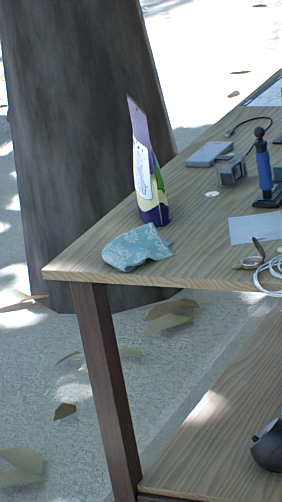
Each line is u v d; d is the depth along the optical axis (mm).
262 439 2679
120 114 3972
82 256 2551
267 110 3294
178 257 2464
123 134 3995
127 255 2463
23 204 4248
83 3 3831
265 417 2941
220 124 3246
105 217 2741
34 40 3889
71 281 2561
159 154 4116
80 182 4025
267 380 3104
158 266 2438
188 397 3529
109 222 2708
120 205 2797
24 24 3880
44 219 4136
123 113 3974
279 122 3179
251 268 2346
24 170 4162
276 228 2519
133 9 3960
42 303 4350
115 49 3908
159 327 3964
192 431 2936
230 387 3102
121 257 2462
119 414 2671
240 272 2347
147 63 4034
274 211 2609
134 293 4175
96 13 3853
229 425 2934
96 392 2664
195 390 3559
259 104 3355
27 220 4257
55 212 4104
